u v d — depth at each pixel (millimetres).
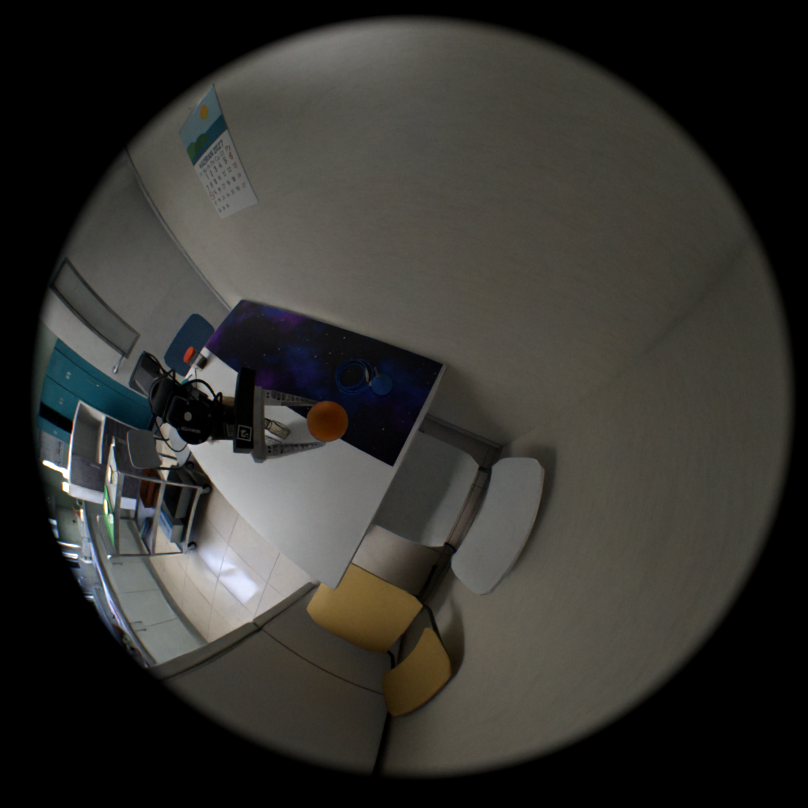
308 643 442
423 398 618
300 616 593
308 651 395
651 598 68
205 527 1046
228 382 685
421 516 746
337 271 517
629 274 191
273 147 176
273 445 301
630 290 210
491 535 499
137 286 449
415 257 390
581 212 167
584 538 274
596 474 336
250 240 482
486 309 435
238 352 738
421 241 349
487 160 166
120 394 867
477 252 323
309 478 544
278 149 184
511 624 279
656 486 168
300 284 638
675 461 146
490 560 434
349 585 635
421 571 998
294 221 381
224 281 847
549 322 375
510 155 146
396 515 750
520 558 443
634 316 239
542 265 281
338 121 138
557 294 312
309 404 379
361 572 655
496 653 230
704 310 105
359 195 287
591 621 127
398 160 206
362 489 531
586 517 302
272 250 508
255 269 640
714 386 93
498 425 963
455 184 221
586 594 179
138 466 495
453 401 959
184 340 830
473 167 185
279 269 594
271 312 811
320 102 95
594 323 310
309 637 482
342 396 632
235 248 540
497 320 447
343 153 203
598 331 318
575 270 252
